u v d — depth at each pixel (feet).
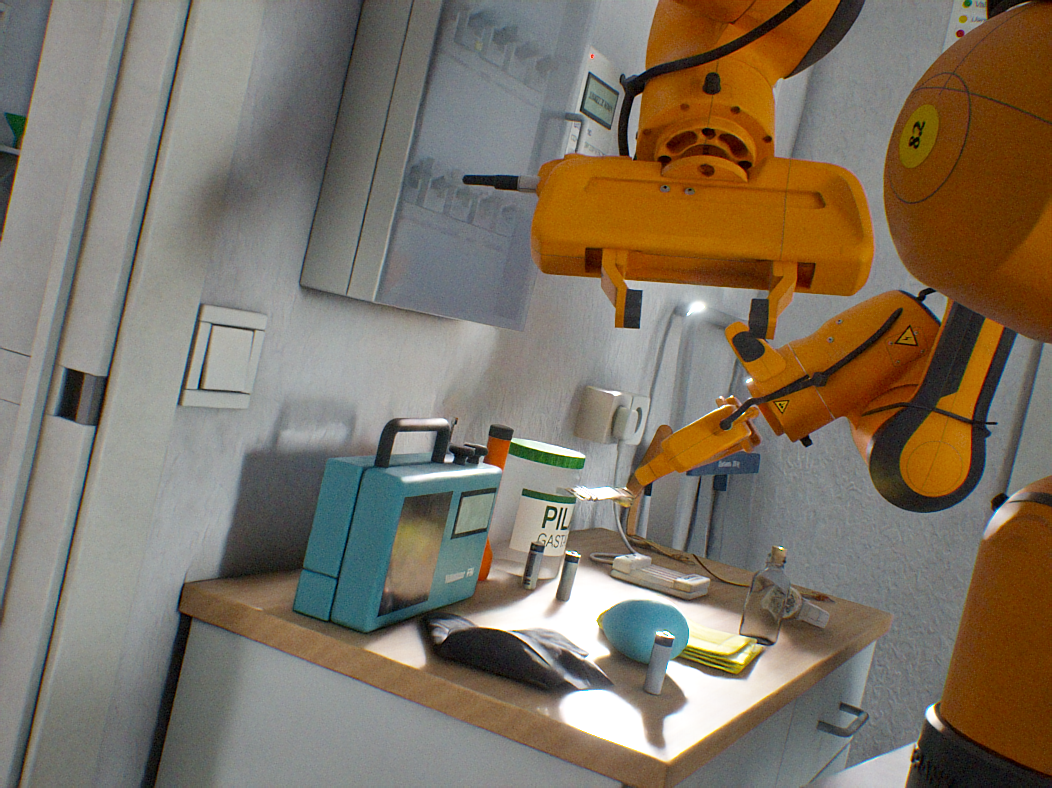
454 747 3.077
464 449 3.793
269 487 3.686
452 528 3.697
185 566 3.429
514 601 4.100
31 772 3.038
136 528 3.163
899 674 7.140
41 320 3.014
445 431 3.743
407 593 3.493
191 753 3.402
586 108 4.532
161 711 3.480
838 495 7.339
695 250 2.446
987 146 1.251
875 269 7.325
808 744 4.607
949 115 1.292
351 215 3.523
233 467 3.516
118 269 2.971
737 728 3.353
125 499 3.105
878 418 3.869
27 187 3.107
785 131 7.349
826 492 7.368
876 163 7.358
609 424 5.547
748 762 3.762
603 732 2.952
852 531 7.294
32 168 3.103
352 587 3.326
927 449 3.680
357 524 3.328
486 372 4.726
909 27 7.324
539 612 4.025
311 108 3.461
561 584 4.272
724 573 5.583
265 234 3.409
